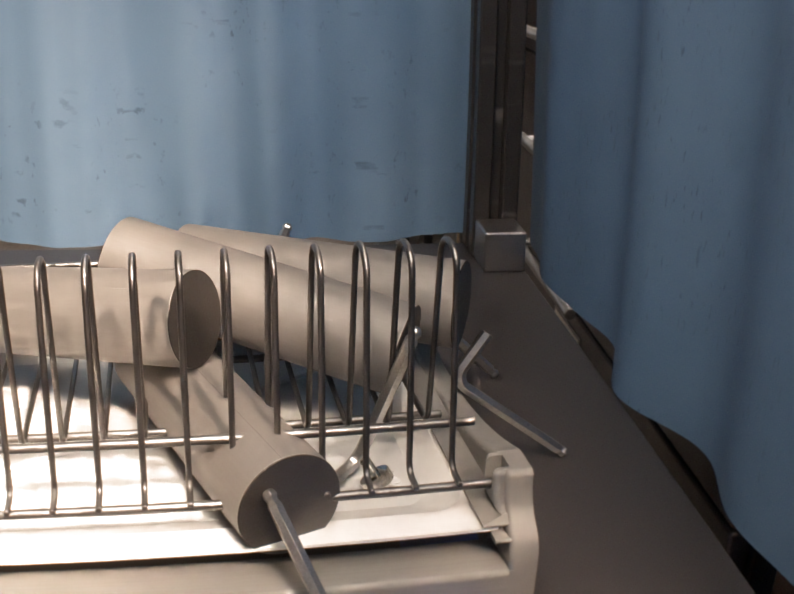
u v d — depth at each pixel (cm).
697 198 51.8
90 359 40.9
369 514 43.4
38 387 52.0
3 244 319.9
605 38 65.3
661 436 78.7
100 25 86.3
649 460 52.2
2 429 41.2
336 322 48.9
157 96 88.0
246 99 87.2
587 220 70.0
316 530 41.9
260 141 87.4
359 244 42.0
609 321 67.6
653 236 55.2
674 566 43.2
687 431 54.0
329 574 41.4
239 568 42.0
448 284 51.5
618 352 59.7
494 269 81.3
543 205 79.7
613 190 65.9
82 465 49.1
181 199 90.0
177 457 49.7
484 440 45.2
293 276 51.1
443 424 42.9
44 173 88.8
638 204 56.6
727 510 46.8
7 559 40.2
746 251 47.6
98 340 48.6
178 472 48.3
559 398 59.8
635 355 57.5
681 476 74.0
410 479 42.3
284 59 85.7
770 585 65.5
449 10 85.3
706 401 52.3
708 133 50.6
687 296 53.2
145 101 88.6
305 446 41.6
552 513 48.0
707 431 52.2
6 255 88.9
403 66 86.3
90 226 90.2
